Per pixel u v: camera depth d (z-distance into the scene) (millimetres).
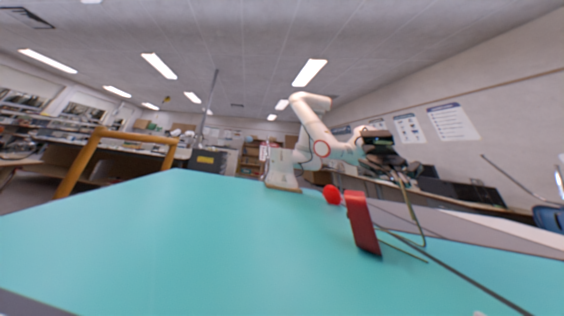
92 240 249
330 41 2269
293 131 8102
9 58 4171
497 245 419
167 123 9032
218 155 2078
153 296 173
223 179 817
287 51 2609
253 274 221
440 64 2396
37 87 4845
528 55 1628
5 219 274
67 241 240
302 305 184
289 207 515
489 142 1824
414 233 431
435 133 2360
